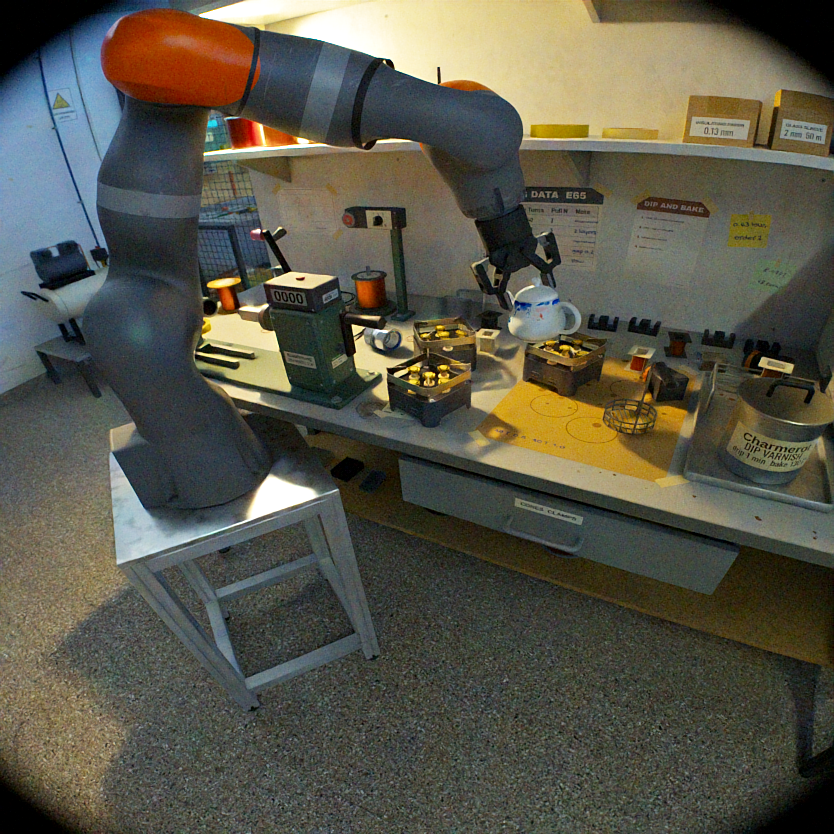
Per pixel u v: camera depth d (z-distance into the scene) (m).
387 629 1.452
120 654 1.401
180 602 0.931
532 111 0.990
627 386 0.927
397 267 1.187
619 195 1.020
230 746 1.170
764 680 1.218
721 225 0.960
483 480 0.836
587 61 0.879
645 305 1.145
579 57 0.881
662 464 0.730
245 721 1.227
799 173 0.830
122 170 0.564
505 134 0.578
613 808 0.998
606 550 0.793
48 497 2.043
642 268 1.093
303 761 1.137
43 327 2.863
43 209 2.632
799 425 0.592
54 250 2.772
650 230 1.035
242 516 0.863
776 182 0.861
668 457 0.743
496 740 1.161
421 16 0.951
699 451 0.746
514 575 1.593
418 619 1.476
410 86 0.542
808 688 1.177
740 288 1.018
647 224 1.030
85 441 2.402
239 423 0.906
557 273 1.198
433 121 0.556
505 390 0.940
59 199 2.690
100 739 1.175
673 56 0.805
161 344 0.693
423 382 0.876
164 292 0.706
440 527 1.537
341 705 1.260
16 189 2.458
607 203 1.042
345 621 1.483
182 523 0.855
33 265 2.694
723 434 0.721
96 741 1.169
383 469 1.794
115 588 1.617
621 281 1.137
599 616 1.444
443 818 1.012
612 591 1.301
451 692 1.277
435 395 0.836
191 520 0.860
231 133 1.196
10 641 1.431
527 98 0.977
